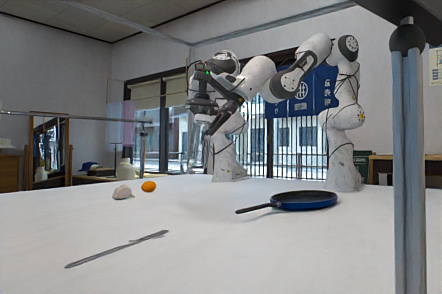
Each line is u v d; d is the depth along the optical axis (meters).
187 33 3.920
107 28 4.420
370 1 0.163
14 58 3.953
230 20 3.488
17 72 3.976
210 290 0.351
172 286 0.362
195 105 0.885
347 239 0.536
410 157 0.176
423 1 0.179
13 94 3.935
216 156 1.420
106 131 4.362
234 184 1.317
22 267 0.424
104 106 4.894
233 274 0.395
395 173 0.180
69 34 4.497
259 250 0.484
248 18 3.332
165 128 4.221
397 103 0.181
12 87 3.929
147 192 1.108
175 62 4.038
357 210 0.773
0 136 3.818
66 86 4.447
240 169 1.494
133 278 0.385
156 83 4.370
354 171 1.116
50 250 0.493
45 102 4.225
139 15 3.989
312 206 0.766
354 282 0.368
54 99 4.316
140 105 4.568
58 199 0.975
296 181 1.407
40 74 4.185
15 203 0.911
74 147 4.515
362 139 2.546
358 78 1.179
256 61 0.891
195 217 0.713
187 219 0.694
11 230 0.614
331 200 0.812
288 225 0.634
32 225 0.652
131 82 4.635
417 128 0.174
